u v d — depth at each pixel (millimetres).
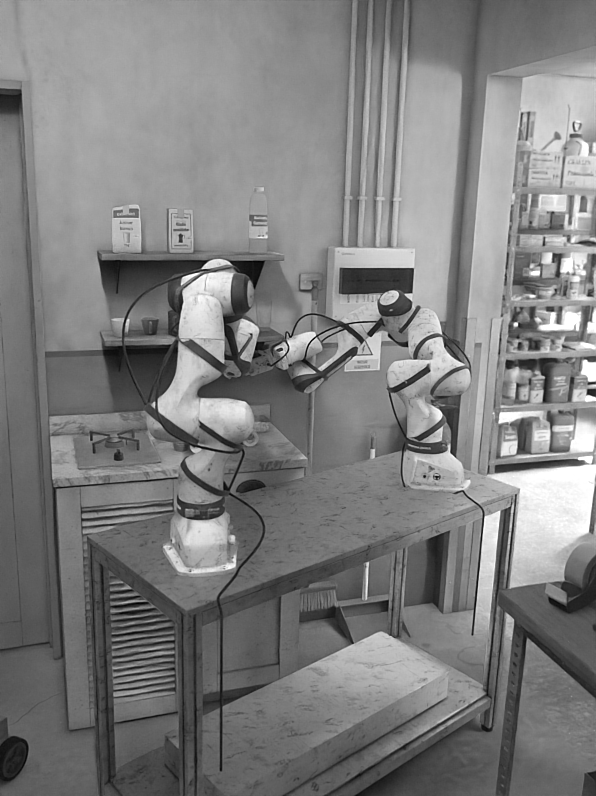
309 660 2991
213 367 1809
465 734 2595
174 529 1894
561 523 4367
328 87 2753
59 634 2929
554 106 6923
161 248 2709
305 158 2789
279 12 2640
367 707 2325
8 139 2575
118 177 2608
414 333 2468
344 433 3109
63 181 2558
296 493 2314
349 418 3100
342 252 2840
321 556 1904
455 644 3128
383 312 2562
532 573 3757
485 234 2976
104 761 2126
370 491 2346
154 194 2658
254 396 2951
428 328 2459
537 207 5237
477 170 2918
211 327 1806
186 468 1840
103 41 2494
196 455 1866
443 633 3206
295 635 2725
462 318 3072
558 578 3713
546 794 2338
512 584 3641
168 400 1806
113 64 2519
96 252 2645
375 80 2799
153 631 2559
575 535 4211
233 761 2085
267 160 2749
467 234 3010
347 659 2568
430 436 2373
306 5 2662
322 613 3285
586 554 1672
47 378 2696
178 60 2577
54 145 2524
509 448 5177
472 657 3041
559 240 4924
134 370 2784
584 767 2456
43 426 2721
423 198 2968
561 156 4768
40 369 2671
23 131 2558
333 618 3300
